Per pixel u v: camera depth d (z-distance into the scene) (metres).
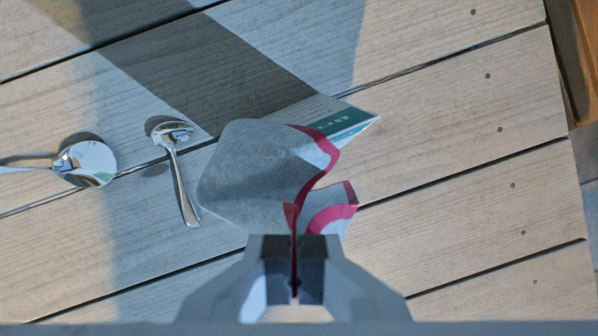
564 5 0.629
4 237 0.377
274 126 0.201
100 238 0.381
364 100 0.364
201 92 0.356
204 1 0.340
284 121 0.274
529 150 0.385
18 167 0.363
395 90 0.363
